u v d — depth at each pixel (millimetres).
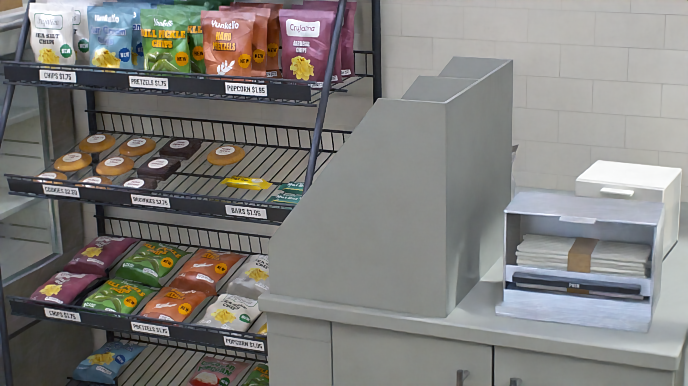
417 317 2157
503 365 2132
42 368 3322
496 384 2147
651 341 2037
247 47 2762
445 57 2903
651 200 2338
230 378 3176
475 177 2234
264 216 2738
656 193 2330
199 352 3420
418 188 2103
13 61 2935
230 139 3194
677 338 2046
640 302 2120
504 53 2843
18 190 2995
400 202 2124
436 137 2065
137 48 2947
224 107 3176
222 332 2833
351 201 2161
